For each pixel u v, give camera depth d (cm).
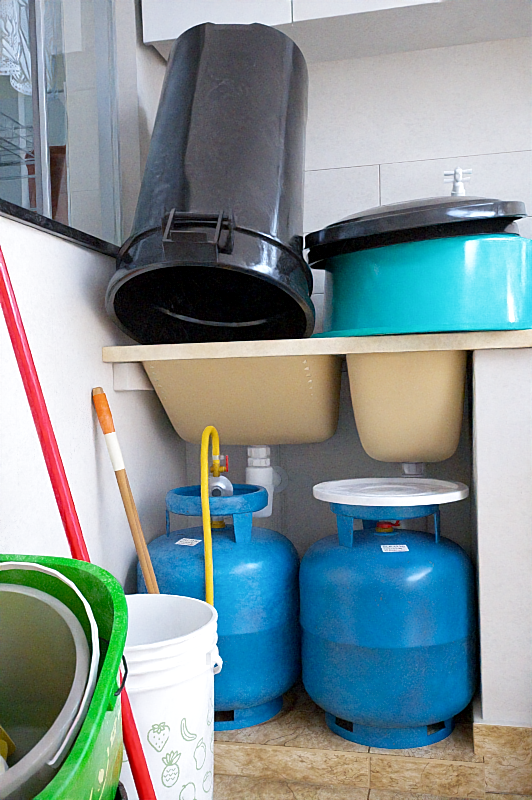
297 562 166.4
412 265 142.7
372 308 146.4
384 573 144.7
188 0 176.4
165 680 118.1
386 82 194.5
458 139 191.0
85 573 92.2
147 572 152.5
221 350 153.3
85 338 152.2
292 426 173.1
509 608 145.4
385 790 147.3
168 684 117.5
